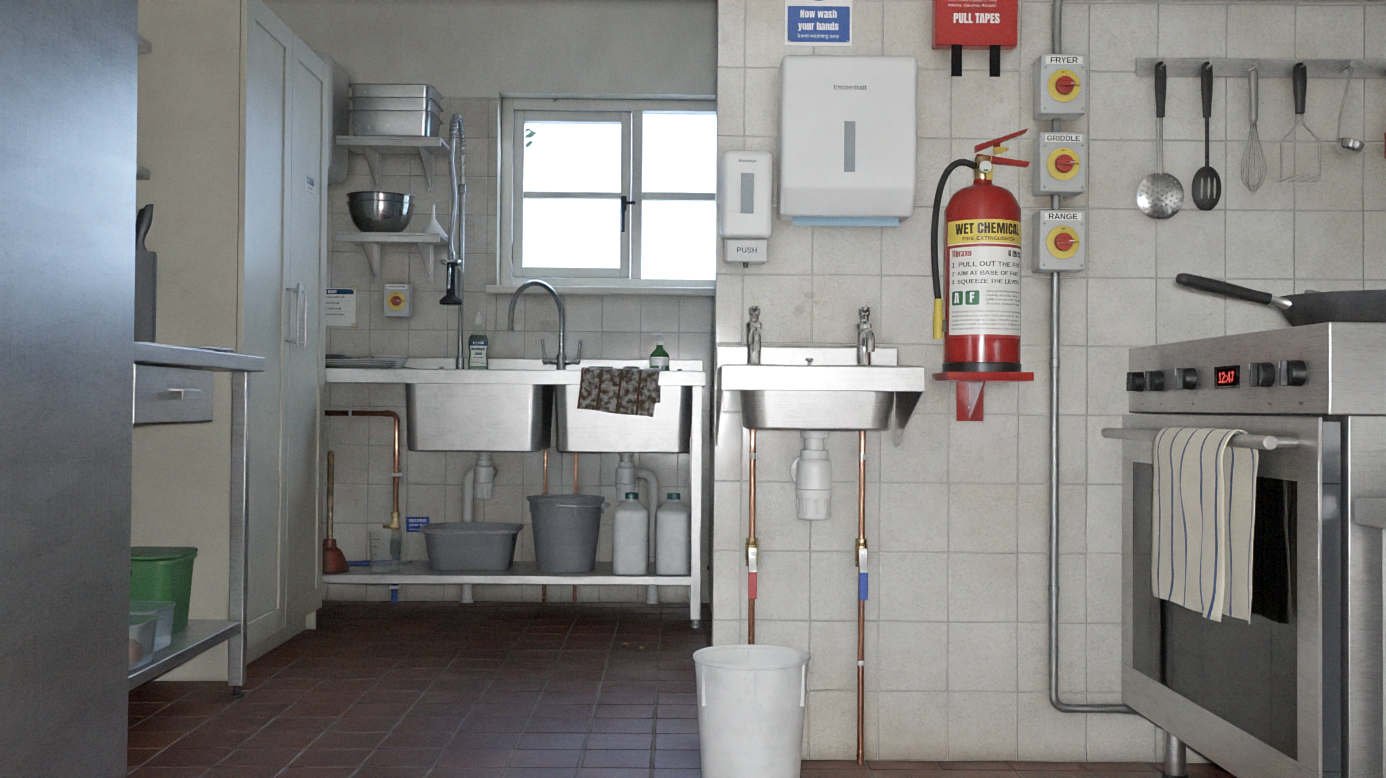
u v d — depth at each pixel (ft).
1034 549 9.910
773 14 9.941
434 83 17.779
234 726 10.769
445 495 17.715
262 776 9.333
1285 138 9.979
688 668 13.284
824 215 9.631
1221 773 9.643
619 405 15.601
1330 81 9.990
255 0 12.860
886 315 9.920
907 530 9.900
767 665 9.491
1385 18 10.002
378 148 17.375
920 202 9.936
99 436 7.543
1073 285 9.942
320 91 15.310
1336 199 9.978
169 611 11.091
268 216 13.397
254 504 13.030
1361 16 10.000
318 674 12.861
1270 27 9.989
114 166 7.715
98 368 7.522
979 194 9.351
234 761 9.723
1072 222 9.718
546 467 17.563
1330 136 9.984
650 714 11.288
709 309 17.787
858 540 9.764
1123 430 9.045
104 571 7.627
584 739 10.440
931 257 9.522
